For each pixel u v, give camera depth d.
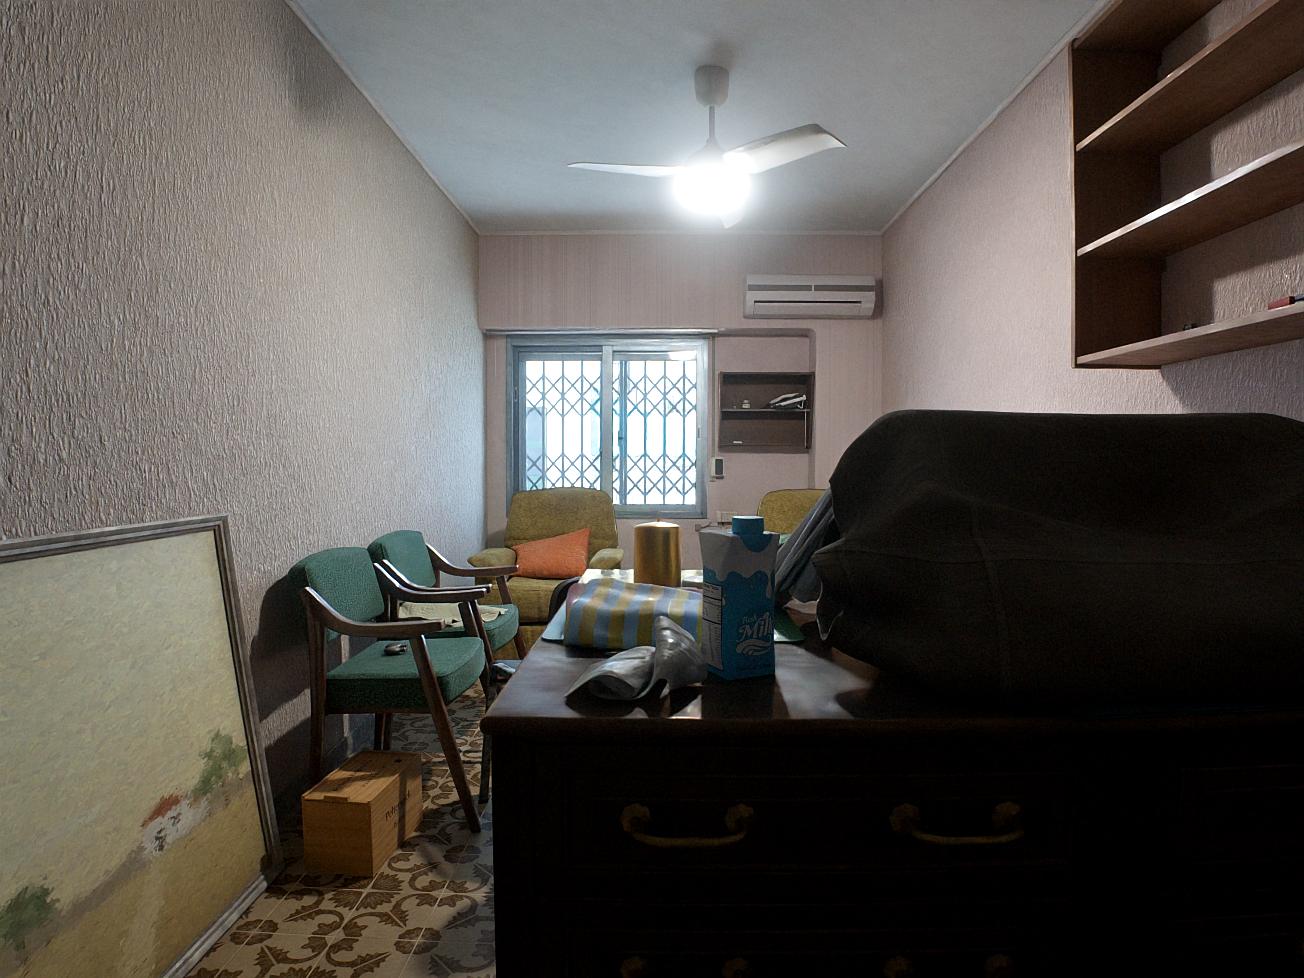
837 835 0.607
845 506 0.776
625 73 2.816
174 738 1.660
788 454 5.080
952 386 3.612
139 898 1.472
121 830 1.455
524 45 2.612
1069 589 0.608
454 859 2.074
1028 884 0.604
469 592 2.735
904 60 2.689
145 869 1.503
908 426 0.782
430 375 3.849
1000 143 3.043
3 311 1.288
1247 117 1.688
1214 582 0.603
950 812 0.605
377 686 2.252
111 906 1.394
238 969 1.574
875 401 4.820
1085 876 0.603
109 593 1.521
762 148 2.580
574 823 0.615
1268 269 1.645
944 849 0.611
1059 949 0.609
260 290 2.188
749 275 4.638
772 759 0.604
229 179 2.008
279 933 1.711
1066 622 0.594
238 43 2.021
